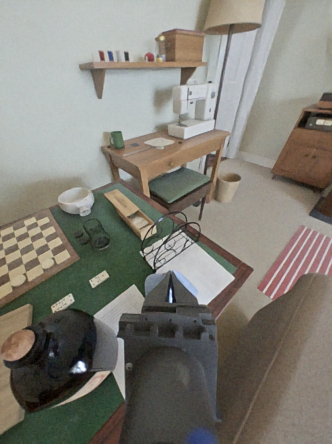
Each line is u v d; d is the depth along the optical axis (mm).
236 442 277
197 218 1597
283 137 2072
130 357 118
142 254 470
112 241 512
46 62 747
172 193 1067
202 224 1531
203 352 114
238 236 1404
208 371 115
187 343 114
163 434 69
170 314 119
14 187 918
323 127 1522
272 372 337
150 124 1283
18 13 632
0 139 781
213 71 1419
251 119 2243
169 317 119
